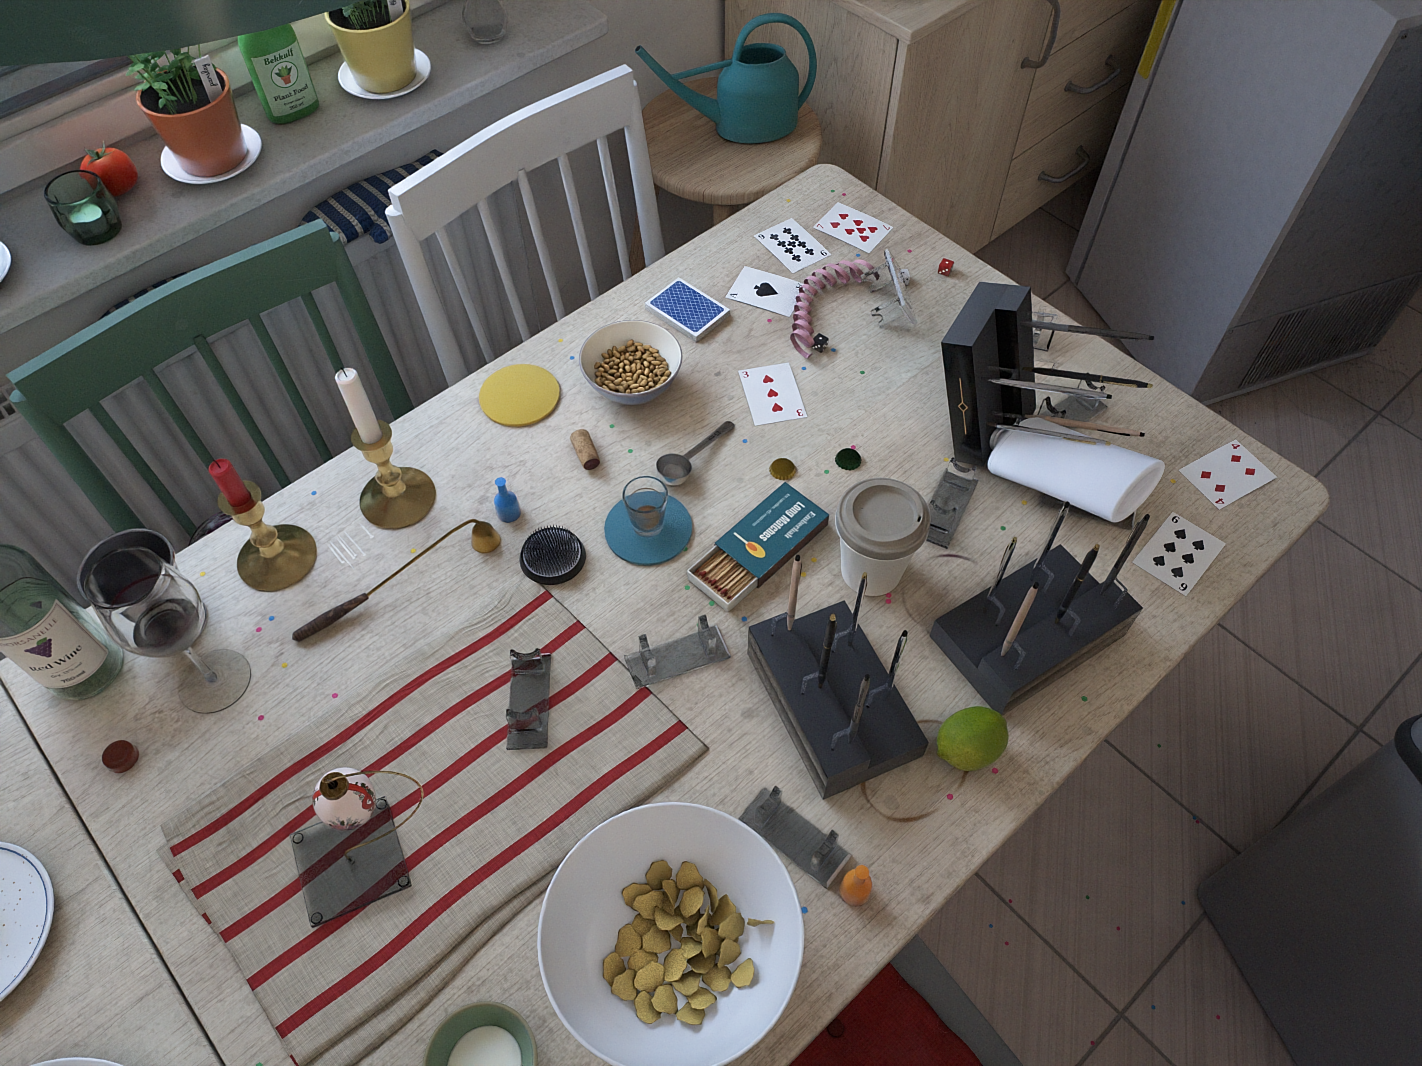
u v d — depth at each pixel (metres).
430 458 1.218
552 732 1.026
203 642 1.088
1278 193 1.771
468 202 1.357
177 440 1.565
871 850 0.962
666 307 1.333
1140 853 1.699
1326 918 1.358
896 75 1.662
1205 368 2.070
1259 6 1.696
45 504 1.480
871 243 1.409
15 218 1.323
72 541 1.552
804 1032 0.879
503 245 1.758
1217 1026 1.557
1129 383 1.091
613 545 1.143
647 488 1.130
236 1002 0.897
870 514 1.041
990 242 2.498
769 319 1.334
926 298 1.353
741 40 1.596
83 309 1.438
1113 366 1.285
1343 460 2.131
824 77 1.784
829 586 1.117
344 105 1.445
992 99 1.888
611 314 1.343
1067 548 1.141
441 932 0.923
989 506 1.172
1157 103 1.977
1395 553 2.008
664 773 1.001
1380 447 2.149
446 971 0.907
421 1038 0.880
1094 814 1.735
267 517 1.174
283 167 1.373
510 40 1.527
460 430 1.240
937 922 1.643
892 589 1.111
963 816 0.979
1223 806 1.741
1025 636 1.017
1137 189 2.100
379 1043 0.876
